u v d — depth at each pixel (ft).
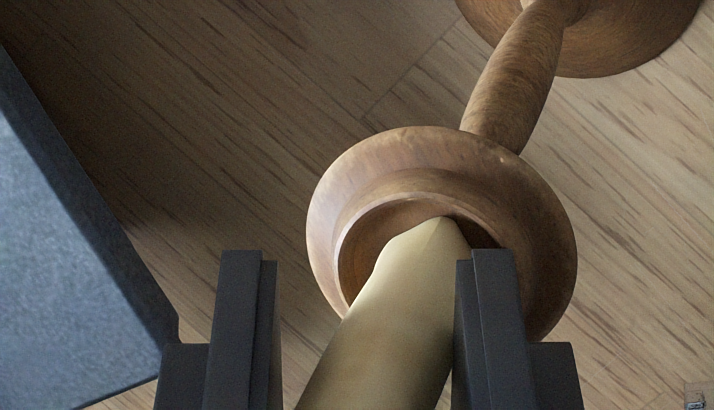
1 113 1.083
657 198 1.225
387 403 0.634
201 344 0.659
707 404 1.168
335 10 1.225
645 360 1.296
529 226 0.748
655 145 1.205
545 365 0.642
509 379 0.590
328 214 0.778
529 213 0.747
